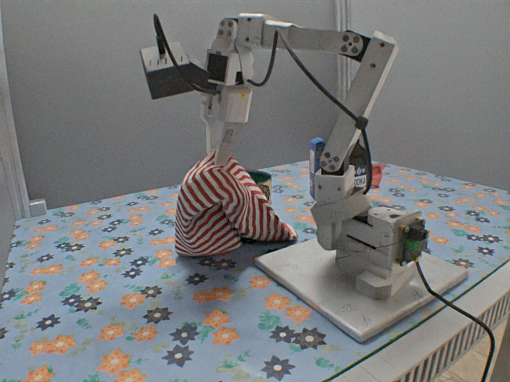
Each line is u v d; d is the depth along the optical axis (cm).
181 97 77.0
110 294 38.6
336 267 40.6
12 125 58.8
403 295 34.3
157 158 77.3
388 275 34.7
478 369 121.0
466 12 65.4
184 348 30.1
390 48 31.0
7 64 58.4
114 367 27.8
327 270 40.1
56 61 62.7
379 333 30.6
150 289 39.6
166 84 35.6
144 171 76.4
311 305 34.9
